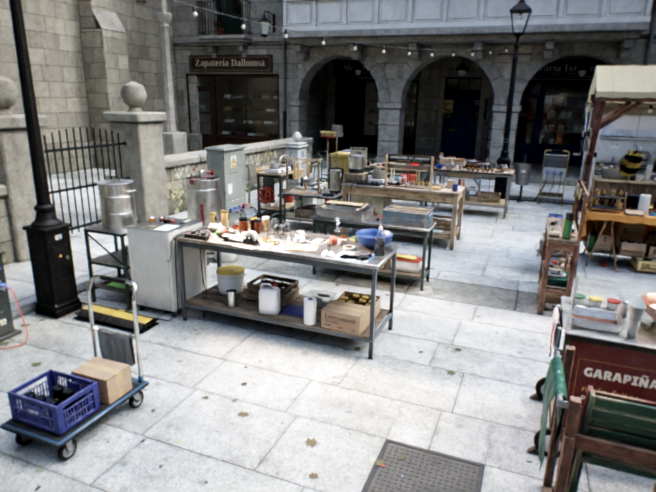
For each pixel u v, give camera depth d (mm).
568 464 2249
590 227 7438
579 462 2335
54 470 2958
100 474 2935
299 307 4808
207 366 4130
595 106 6803
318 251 4367
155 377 3952
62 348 4365
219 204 6694
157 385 3845
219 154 7285
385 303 5482
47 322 4850
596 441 2223
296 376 4017
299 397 3733
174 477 2926
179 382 3891
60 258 4885
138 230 4865
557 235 5103
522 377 4072
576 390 3034
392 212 5740
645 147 10217
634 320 2869
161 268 4880
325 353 4382
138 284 5044
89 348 4376
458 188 7597
